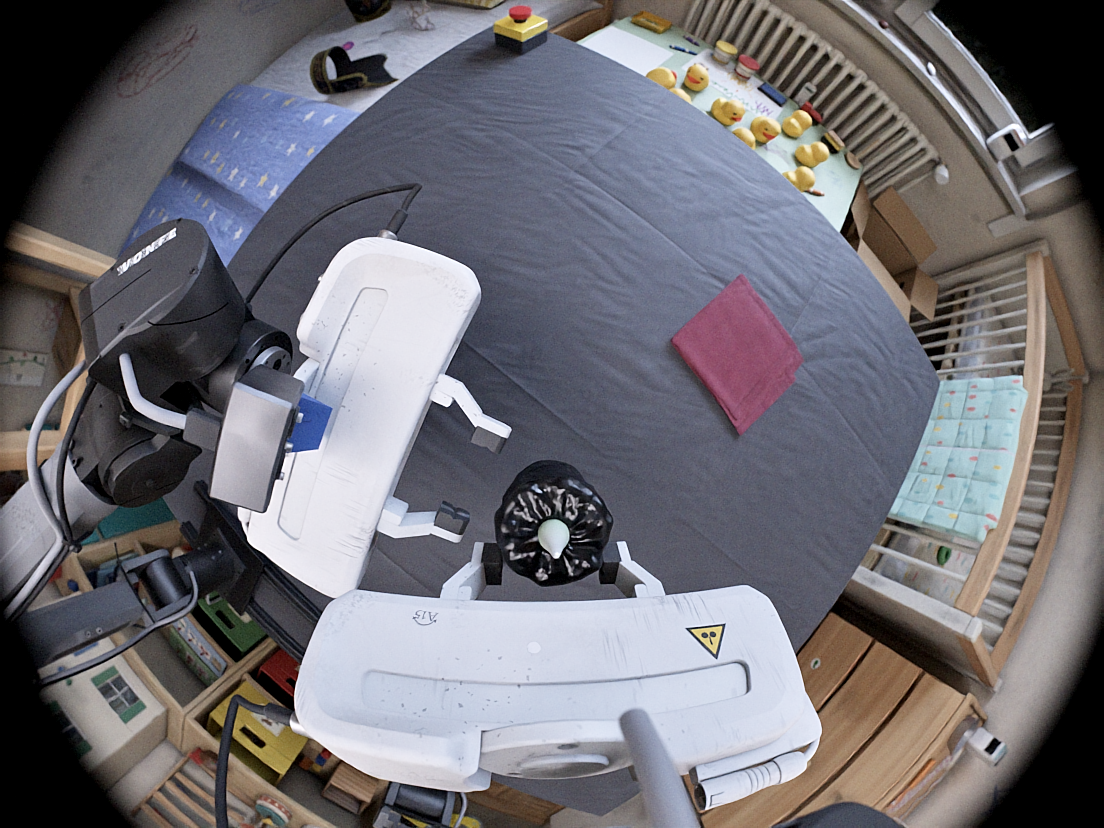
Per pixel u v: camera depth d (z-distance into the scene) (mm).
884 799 291
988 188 406
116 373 72
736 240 434
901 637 779
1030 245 373
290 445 114
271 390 94
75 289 442
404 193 409
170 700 431
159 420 77
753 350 432
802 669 799
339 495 162
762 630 120
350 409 158
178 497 395
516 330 421
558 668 110
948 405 617
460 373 419
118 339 66
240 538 379
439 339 163
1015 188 326
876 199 747
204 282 90
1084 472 326
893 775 318
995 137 276
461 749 77
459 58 406
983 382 508
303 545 161
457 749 76
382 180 407
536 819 1161
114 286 65
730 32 586
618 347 428
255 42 498
